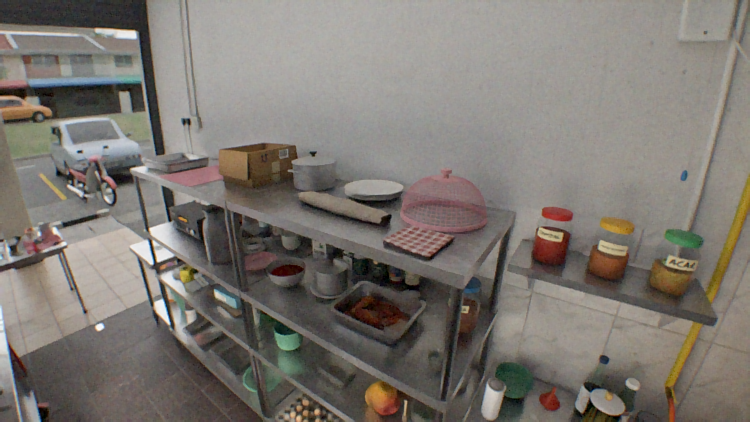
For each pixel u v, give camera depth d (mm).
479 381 1387
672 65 817
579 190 1058
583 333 1165
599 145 988
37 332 2545
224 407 2022
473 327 1198
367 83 1441
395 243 901
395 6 1263
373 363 1065
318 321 1273
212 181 1639
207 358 2156
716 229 848
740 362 873
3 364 1201
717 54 747
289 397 1882
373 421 1207
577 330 1176
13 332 2509
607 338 1116
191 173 1822
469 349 1123
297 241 1849
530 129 1101
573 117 1011
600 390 1032
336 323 1263
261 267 1640
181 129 2618
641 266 981
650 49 838
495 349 1412
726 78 737
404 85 1338
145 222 2123
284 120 1826
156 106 2762
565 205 1097
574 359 1209
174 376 2240
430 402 938
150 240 2171
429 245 901
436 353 1107
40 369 2160
